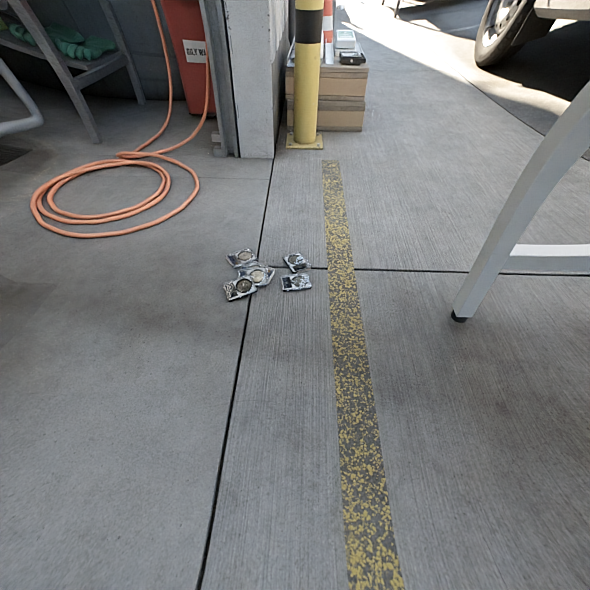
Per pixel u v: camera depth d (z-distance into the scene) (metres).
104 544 0.525
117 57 1.820
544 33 2.326
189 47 1.642
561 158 0.541
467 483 0.582
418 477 0.587
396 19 4.524
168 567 0.504
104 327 0.817
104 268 0.971
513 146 1.625
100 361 0.749
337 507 0.554
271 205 1.226
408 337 0.804
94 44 1.763
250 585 0.489
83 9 1.883
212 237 1.083
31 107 1.589
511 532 0.544
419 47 3.329
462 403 0.686
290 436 0.636
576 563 0.537
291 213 1.189
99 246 1.044
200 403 0.681
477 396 0.697
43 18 1.939
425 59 2.978
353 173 1.410
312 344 0.786
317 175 1.395
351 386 0.710
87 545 0.527
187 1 1.539
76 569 0.514
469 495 0.569
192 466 0.596
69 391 0.696
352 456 0.611
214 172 1.406
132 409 0.670
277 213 1.188
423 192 1.301
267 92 1.313
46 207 1.201
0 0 1.397
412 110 2.010
